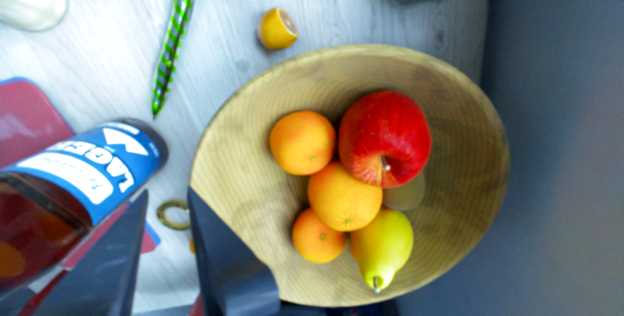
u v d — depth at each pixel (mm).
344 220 220
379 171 194
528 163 229
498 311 327
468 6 217
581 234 191
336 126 252
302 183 283
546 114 201
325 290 282
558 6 175
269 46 203
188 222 309
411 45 229
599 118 163
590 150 172
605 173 165
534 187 227
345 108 234
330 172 221
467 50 234
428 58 158
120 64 226
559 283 220
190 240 305
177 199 298
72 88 234
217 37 219
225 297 82
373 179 196
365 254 221
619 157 156
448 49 232
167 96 234
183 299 388
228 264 99
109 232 96
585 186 181
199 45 221
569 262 206
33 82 228
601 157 166
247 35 219
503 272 300
